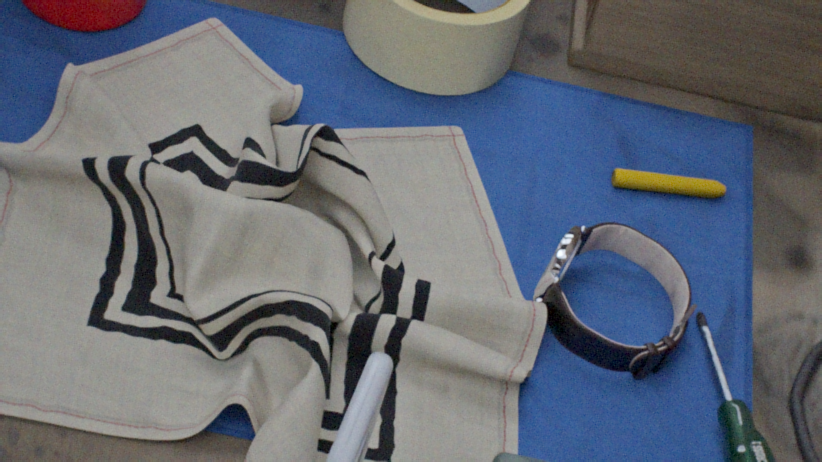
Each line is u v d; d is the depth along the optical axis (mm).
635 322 1243
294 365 1153
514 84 1349
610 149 1329
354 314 1177
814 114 1379
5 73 1272
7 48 1285
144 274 1193
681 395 1215
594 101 1354
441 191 1277
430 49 1306
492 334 1199
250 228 1160
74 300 1172
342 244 1201
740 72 1363
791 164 1354
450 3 1388
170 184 1160
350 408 972
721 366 1222
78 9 1291
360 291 1206
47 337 1154
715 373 1220
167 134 1264
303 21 1351
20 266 1179
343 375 1176
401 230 1251
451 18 1296
